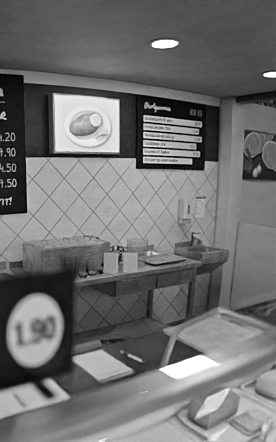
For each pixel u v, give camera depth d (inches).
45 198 119.11
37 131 112.74
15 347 26.79
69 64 100.73
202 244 152.28
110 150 120.83
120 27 72.24
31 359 27.57
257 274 145.01
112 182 127.56
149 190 134.66
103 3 60.85
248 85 114.78
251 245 145.86
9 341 26.48
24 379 27.75
